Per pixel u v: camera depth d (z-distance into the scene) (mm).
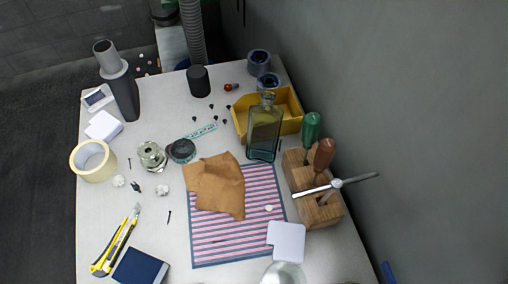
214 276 565
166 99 791
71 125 1788
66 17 1783
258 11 1086
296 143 730
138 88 808
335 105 637
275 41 964
